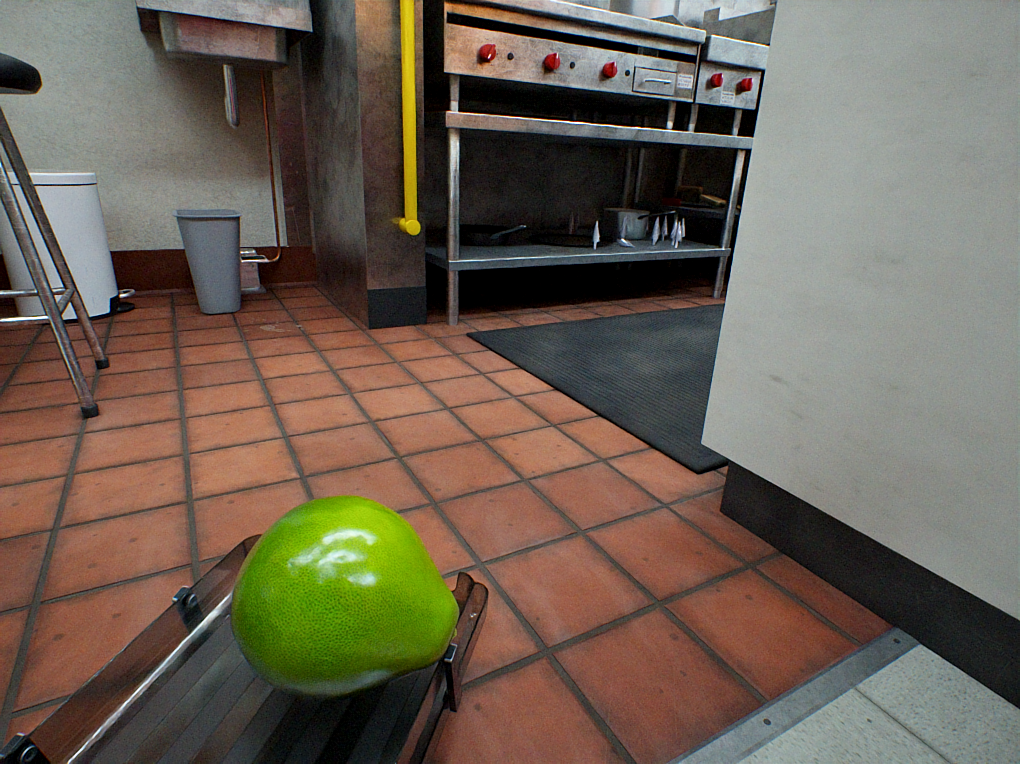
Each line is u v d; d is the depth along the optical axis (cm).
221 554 75.3
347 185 173.1
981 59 53.9
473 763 50.7
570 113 260.0
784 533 79.9
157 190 194.9
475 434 111.5
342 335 167.1
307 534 44.3
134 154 188.8
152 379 129.8
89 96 178.8
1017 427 55.4
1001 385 56.0
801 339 73.7
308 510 47.0
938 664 63.4
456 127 160.0
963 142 56.0
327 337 164.7
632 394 131.4
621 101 207.2
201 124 195.0
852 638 66.7
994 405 56.7
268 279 220.6
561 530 83.4
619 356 157.0
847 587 72.8
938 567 63.2
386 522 47.8
